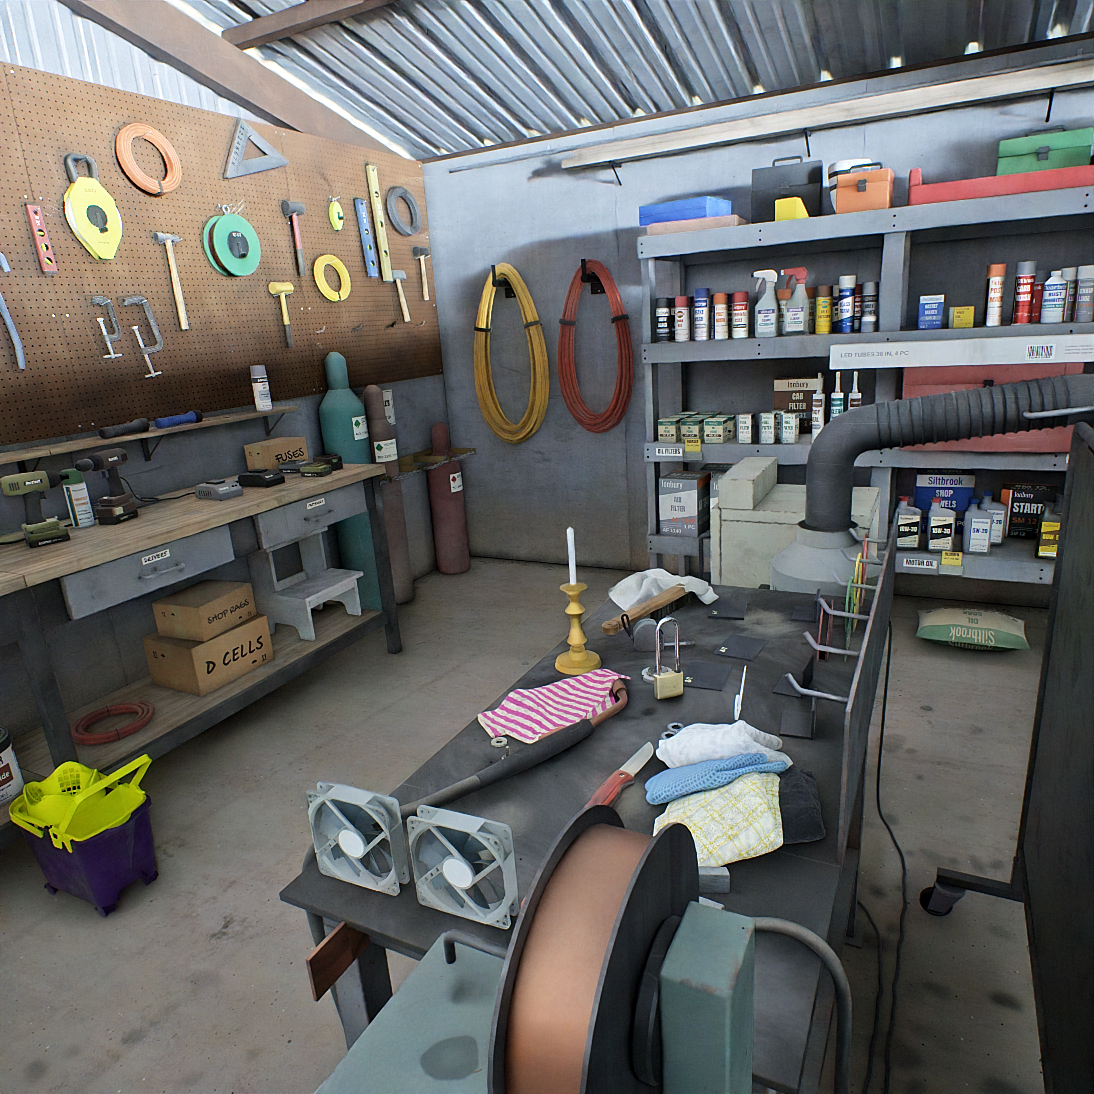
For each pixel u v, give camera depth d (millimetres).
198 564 2618
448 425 4910
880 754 2211
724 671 1375
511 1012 400
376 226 4078
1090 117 3056
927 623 3322
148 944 1980
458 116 4060
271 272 3509
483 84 3725
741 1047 431
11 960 1955
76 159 2660
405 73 3655
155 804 2593
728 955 415
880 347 3025
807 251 3635
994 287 2923
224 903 2109
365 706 3179
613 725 1226
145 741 2568
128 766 2032
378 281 4171
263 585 3366
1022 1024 1593
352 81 3693
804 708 1235
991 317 2956
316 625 3501
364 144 4047
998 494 3597
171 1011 1773
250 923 2030
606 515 4579
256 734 3012
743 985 421
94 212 2706
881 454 3228
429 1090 552
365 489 3393
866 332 3164
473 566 4934
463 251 4510
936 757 2546
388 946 886
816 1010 1367
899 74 3305
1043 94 3103
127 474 2981
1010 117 3174
